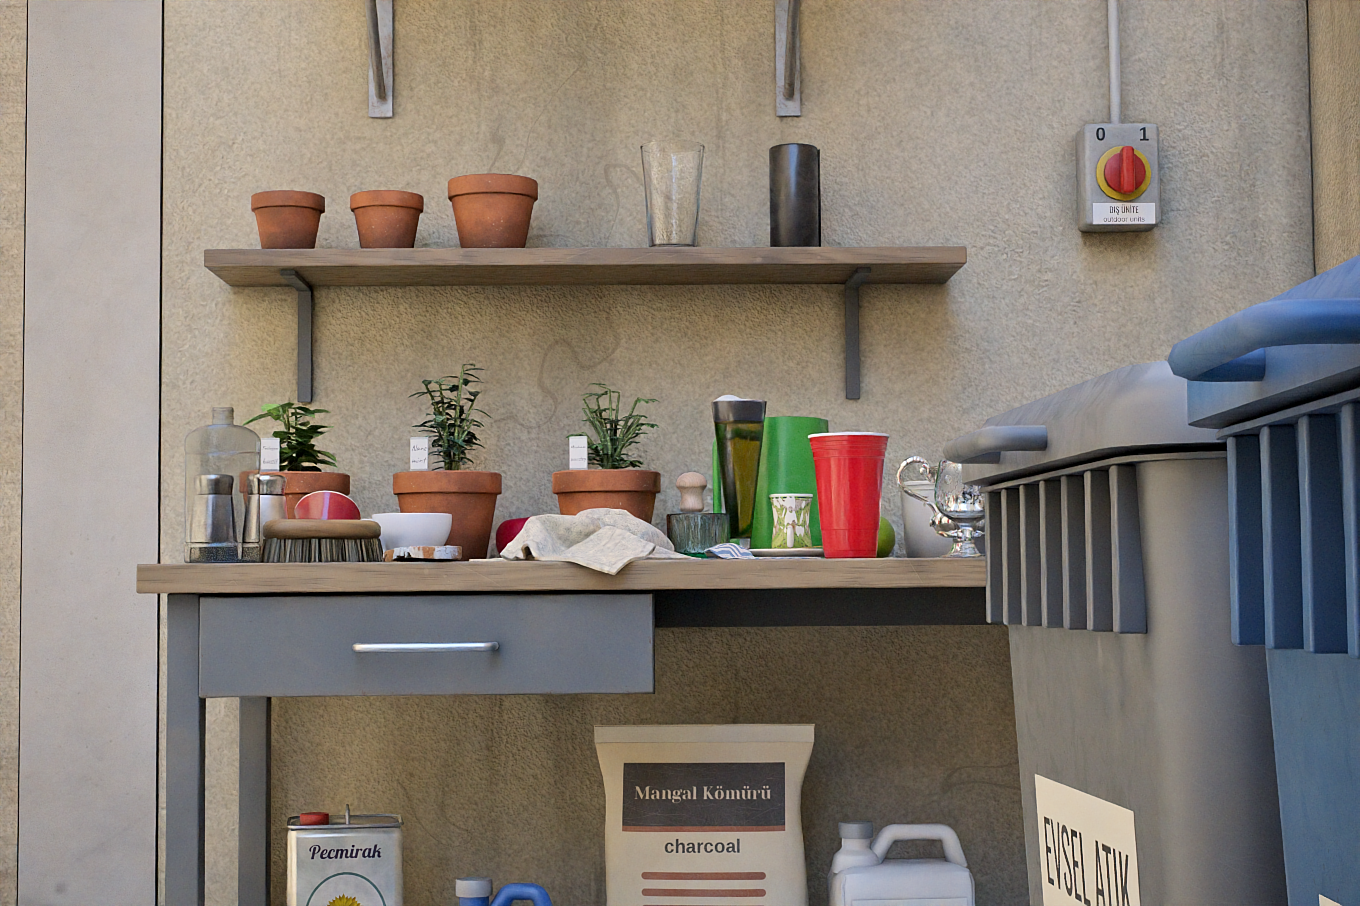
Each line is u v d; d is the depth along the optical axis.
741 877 2.871
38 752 3.138
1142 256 3.223
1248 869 1.183
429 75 3.215
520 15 3.224
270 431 3.175
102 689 3.146
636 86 3.221
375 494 3.173
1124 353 3.213
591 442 3.060
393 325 3.190
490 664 2.577
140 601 3.155
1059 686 1.450
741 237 3.211
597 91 3.219
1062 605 1.409
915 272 3.093
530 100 3.216
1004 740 3.173
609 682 2.579
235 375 3.179
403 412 3.182
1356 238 3.049
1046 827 1.509
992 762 3.170
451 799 3.148
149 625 3.153
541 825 3.148
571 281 3.157
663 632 3.171
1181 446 1.200
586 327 3.197
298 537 2.659
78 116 3.198
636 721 3.161
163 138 3.202
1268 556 0.932
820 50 3.232
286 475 2.936
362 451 3.177
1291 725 0.967
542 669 2.578
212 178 3.197
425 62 3.216
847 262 3.008
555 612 2.583
